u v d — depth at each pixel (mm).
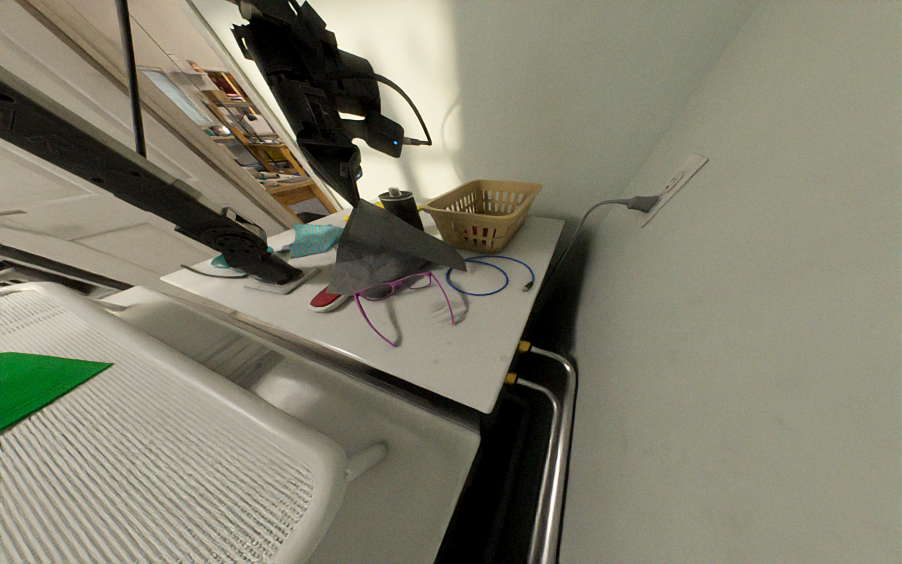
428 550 138
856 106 112
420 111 521
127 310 311
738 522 87
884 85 104
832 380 79
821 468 73
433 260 322
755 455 90
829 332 85
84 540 101
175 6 3316
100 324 197
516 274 373
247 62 560
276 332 444
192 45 3575
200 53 3671
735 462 96
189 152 1011
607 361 243
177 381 157
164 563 95
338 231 480
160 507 109
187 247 1130
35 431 136
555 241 469
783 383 92
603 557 138
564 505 202
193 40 3565
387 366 239
